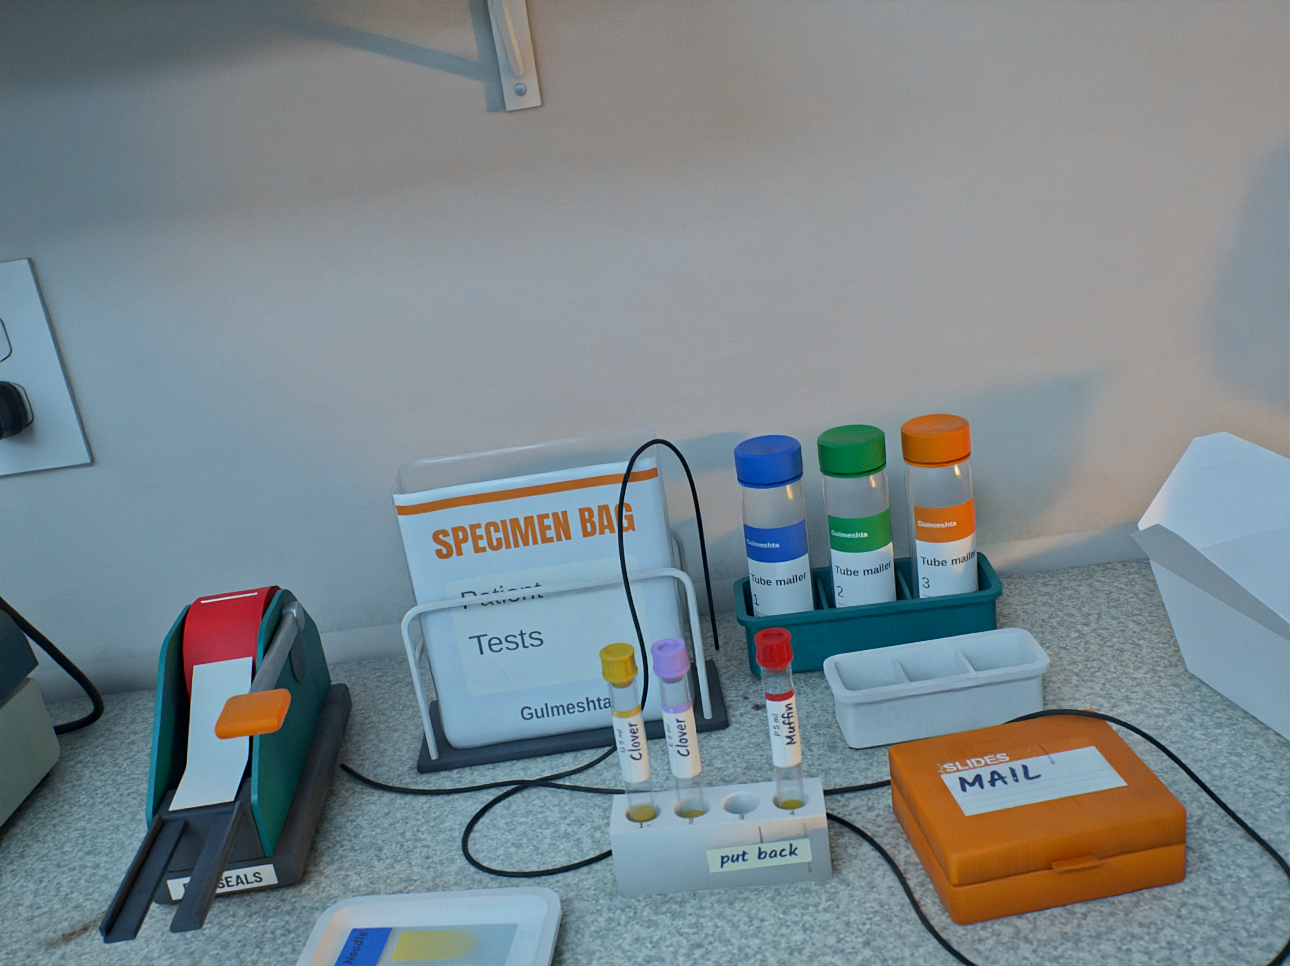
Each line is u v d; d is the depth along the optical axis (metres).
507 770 0.675
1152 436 0.783
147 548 0.800
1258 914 0.499
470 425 0.774
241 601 0.665
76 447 0.770
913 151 0.720
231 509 0.791
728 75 0.704
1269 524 0.670
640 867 0.558
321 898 0.593
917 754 0.572
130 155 0.715
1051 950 0.497
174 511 0.791
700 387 0.768
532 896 0.555
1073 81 0.708
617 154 0.719
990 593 0.701
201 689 0.636
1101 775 0.538
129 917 0.517
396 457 0.781
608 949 0.533
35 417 0.763
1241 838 0.543
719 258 0.740
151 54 0.696
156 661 0.828
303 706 0.684
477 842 0.618
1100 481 0.793
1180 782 0.585
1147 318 0.757
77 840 0.670
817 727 0.672
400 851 0.620
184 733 0.639
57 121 0.708
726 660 0.755
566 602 0.662
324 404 0.768
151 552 0.801
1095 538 0.807
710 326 0.754
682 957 0.522
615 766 0.664
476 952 0.539
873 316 0.754
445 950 0.539
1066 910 0.517
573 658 0.674
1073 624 0.737
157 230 0.730
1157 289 0.750
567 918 0.555
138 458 0.778
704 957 0.521
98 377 0.760
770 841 0.549
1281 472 0.681
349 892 0.595
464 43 0.697
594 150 0.718
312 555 0.803
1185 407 0.777
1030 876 0.511
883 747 0.645
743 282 0.745
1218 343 0.763
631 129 0.714
